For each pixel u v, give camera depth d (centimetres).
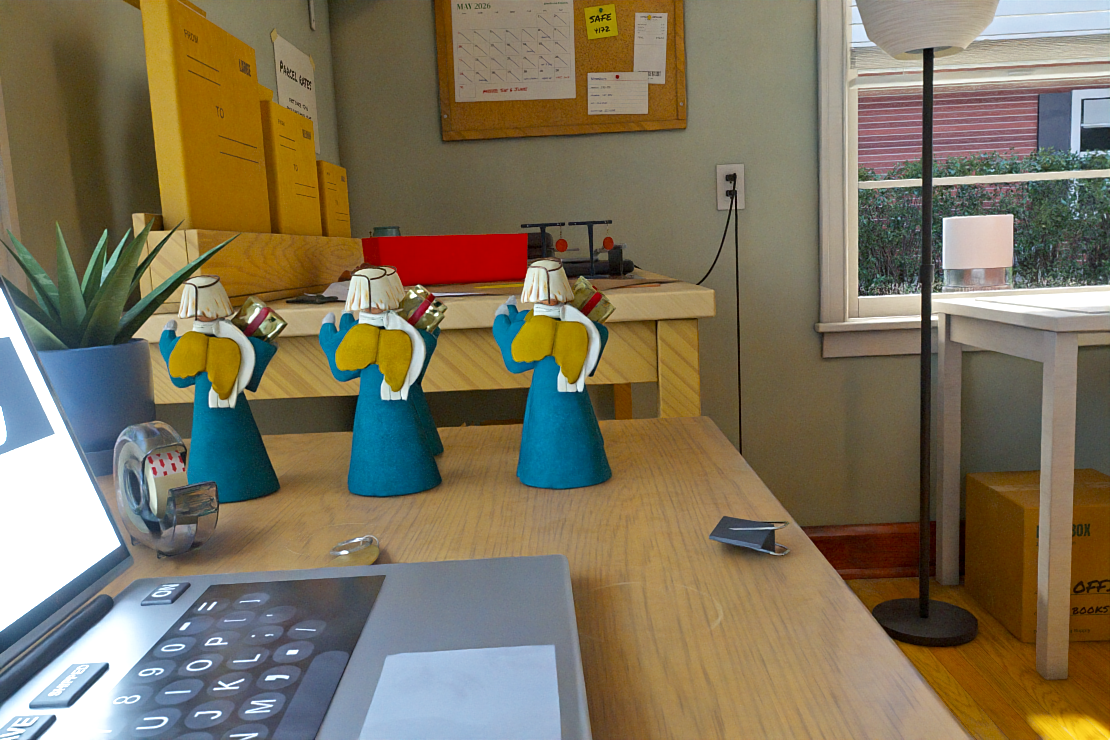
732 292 234.4
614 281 119.6
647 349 98.3
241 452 65.3
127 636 38.0
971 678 184.4
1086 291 239.9
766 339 235.9
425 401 77.3
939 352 228.5
